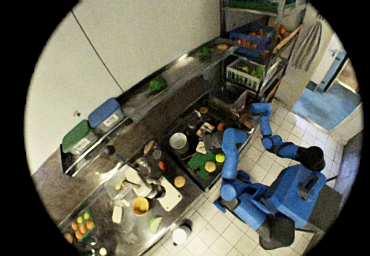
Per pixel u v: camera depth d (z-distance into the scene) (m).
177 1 0.606
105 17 0.432
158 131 1.157
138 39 0.605
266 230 0.389
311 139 1.801
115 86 0.663
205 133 0.714
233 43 0.914
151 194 0.659
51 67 0.380
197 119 1.213
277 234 0.355
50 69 0.380
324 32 1.014
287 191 0.452
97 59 0.517
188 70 0.807
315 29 1.034
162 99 0.677
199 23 0.807
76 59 0.446
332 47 1.536
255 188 0.957
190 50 0.904
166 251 1.288
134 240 0.747
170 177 0.998
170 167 1.047
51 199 0.625
